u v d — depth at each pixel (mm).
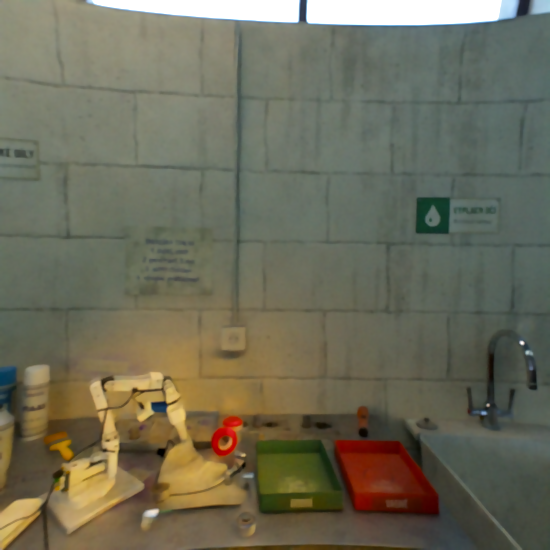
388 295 1442
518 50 1430
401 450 1142
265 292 1419
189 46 1372
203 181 1392
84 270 1383
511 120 1439
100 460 970
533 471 1360
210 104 1383
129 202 1382
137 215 1385
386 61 1408
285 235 1414
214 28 1374
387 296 1442
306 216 1415
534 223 1458
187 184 1389
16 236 1368
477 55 1424
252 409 1433
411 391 1460
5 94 1350
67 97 1358
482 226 1448
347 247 1427
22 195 1363
